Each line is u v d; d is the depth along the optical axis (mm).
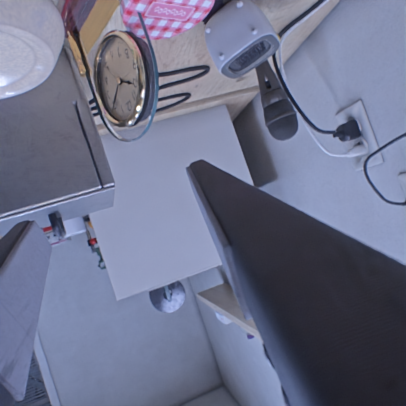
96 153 407
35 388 2684
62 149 399
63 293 2714
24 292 66
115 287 772
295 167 834
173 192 822
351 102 602
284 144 848
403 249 595
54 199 391
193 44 530
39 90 400
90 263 2779
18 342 59
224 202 57
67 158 399
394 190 573
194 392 2839
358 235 694
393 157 554
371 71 543
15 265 66
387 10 486
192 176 75
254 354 1709
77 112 411
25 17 126
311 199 812
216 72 663
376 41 518
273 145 900
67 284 2727
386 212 605
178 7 304
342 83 608
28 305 66
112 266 775
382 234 630
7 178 381
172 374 2819
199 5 311
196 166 78
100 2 327
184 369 2842
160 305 1903
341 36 577
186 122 847
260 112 910
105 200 482
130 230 792
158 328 2834
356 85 580
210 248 826
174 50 530
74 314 2714
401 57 488
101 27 335
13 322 59
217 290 1701
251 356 1776
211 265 822
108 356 2733
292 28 576
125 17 296
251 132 994
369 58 539
